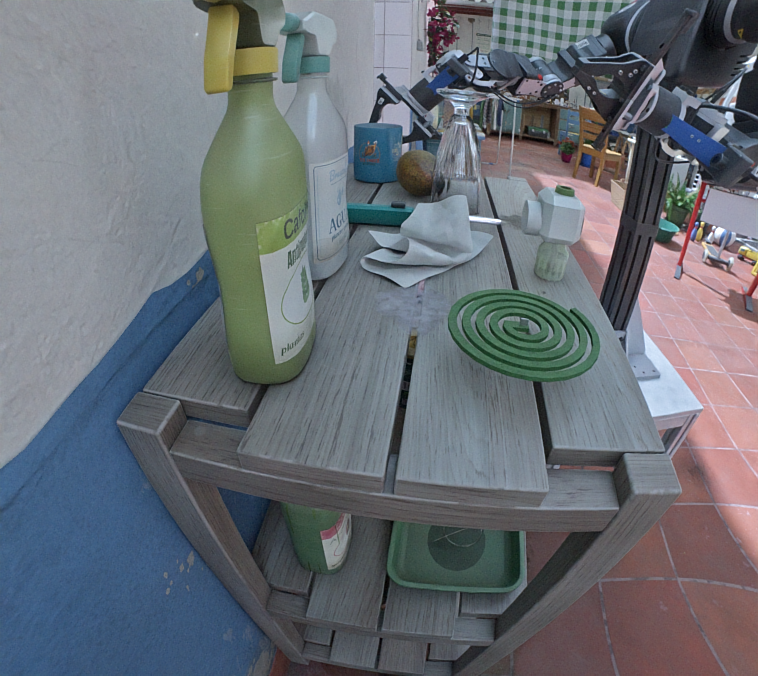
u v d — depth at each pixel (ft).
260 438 0.795
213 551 1.130
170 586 1.020
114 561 0.782
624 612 2.560
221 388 0.907
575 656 2.336
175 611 1.034
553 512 0.735
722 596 2.609
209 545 1.104
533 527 0.774
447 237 1.408
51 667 0.625
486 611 1.430
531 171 15.202
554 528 0.770
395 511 0.796
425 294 1.261
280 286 0.801
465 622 1.445
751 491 3.387
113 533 0.789
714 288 7.602
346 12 2.110
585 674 2.237
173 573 1.045
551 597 1.006
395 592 1.521
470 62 1.938
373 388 0.923
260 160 0.658
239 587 1.324
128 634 0.812
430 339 1.077
